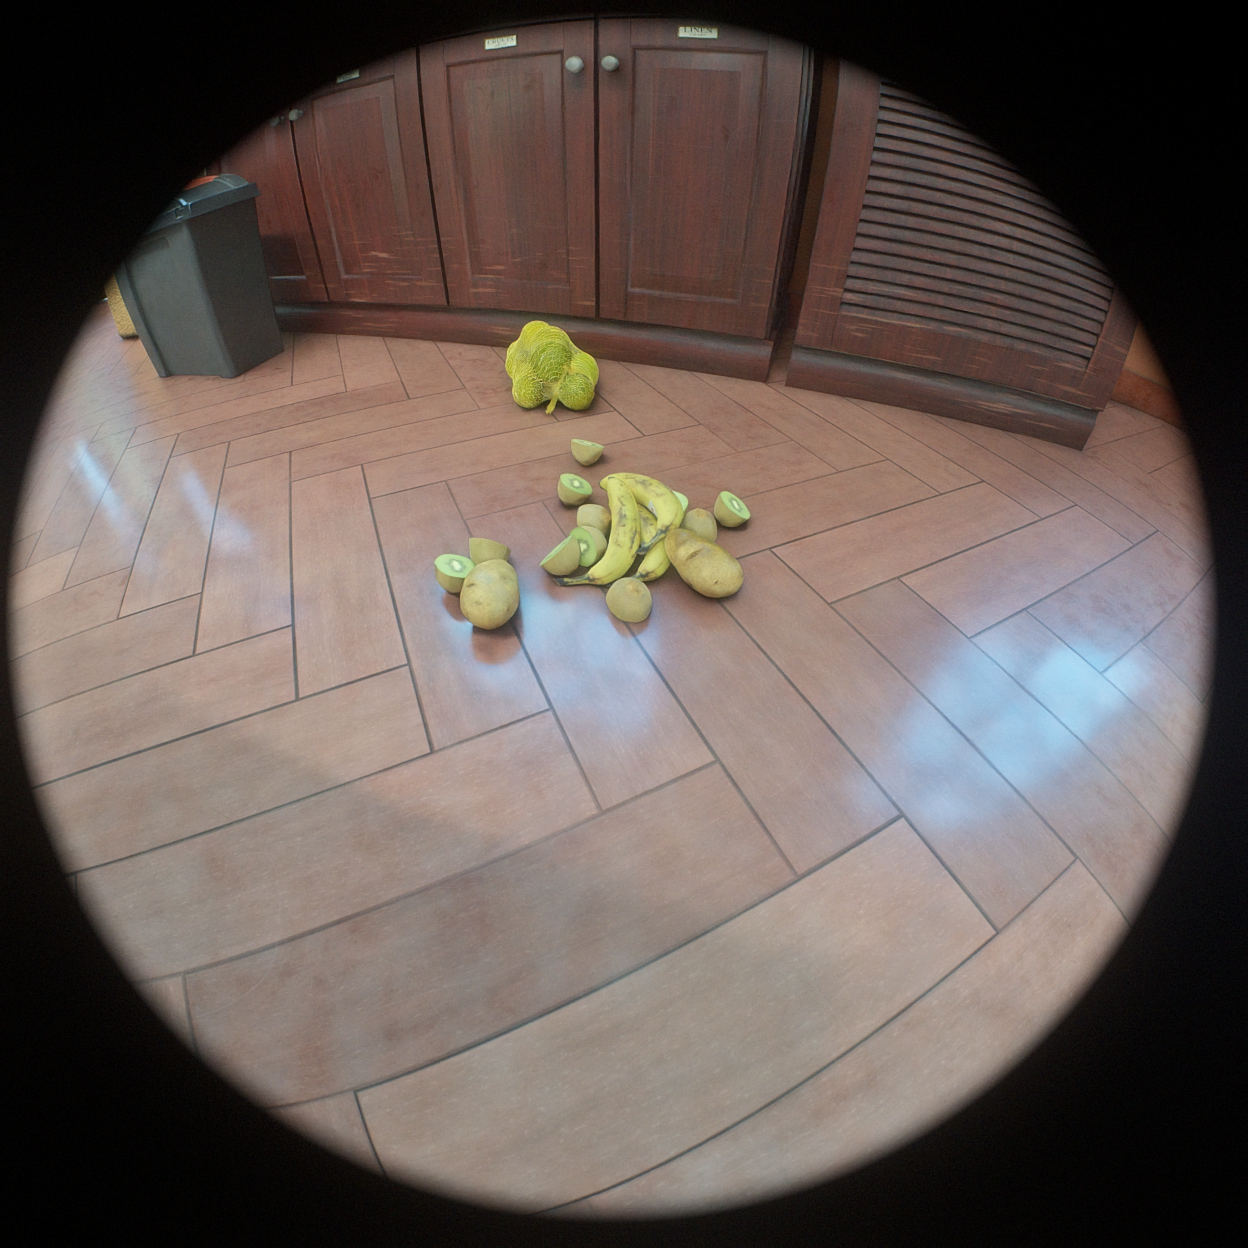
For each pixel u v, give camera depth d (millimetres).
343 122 1020
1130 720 528
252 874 417
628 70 825
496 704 549
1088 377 902
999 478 899
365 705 546
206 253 1028
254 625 626
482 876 427
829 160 835
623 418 1028
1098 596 678
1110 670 581
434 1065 329
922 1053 328
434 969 375
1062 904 396
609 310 1168
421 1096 314
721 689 565
